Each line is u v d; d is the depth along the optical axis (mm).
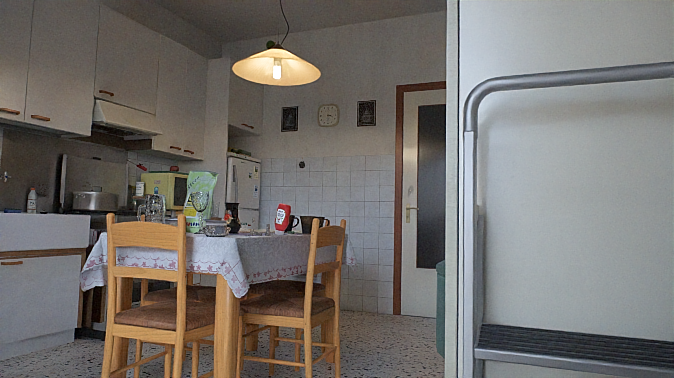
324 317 2257
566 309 697
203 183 2444
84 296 3191
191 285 2758
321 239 2147
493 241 744
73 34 3164
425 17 4414
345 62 4687
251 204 4692
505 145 749
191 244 1840
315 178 4698
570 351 596
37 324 2803
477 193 759
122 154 3944
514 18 759
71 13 3150
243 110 4642
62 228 2941
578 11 724
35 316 2792
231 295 1796
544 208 720
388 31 4542
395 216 4350
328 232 2198
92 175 3619
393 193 4383
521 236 729
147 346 3028
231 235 2108
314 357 2878
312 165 4722
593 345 607
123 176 3900
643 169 674
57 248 2911
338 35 4741
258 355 2891
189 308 1985
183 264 1760
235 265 1727
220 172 4373
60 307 2944
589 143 704
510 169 743
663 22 680
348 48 4688
